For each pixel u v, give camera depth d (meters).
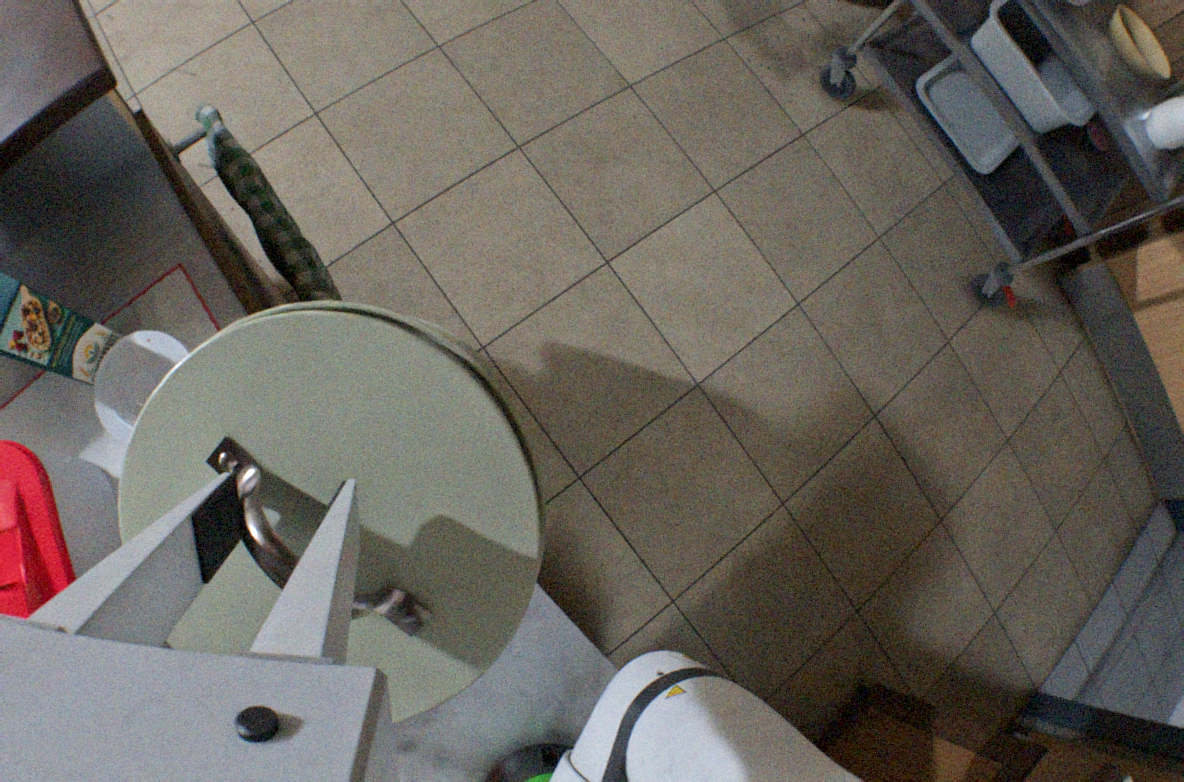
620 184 1.794
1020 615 1.899
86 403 0.637
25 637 0.083
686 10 1.935
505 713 0.714
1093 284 1.991
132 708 0.075
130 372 0.523
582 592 1.620
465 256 1.675
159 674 0.083
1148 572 2.076
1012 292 1.893
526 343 1.677
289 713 0.081
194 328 0.677
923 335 1.944
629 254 1.769
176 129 1.552
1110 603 2.006
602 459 1.679
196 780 0.066
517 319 1.681
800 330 1.848
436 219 1.672
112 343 0.540
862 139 2.005
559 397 1.676
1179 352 1.779
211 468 0.205
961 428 1.931
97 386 0.514
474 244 1.684
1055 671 1.909
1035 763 1.046
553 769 0.662
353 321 0.209
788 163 1.923
